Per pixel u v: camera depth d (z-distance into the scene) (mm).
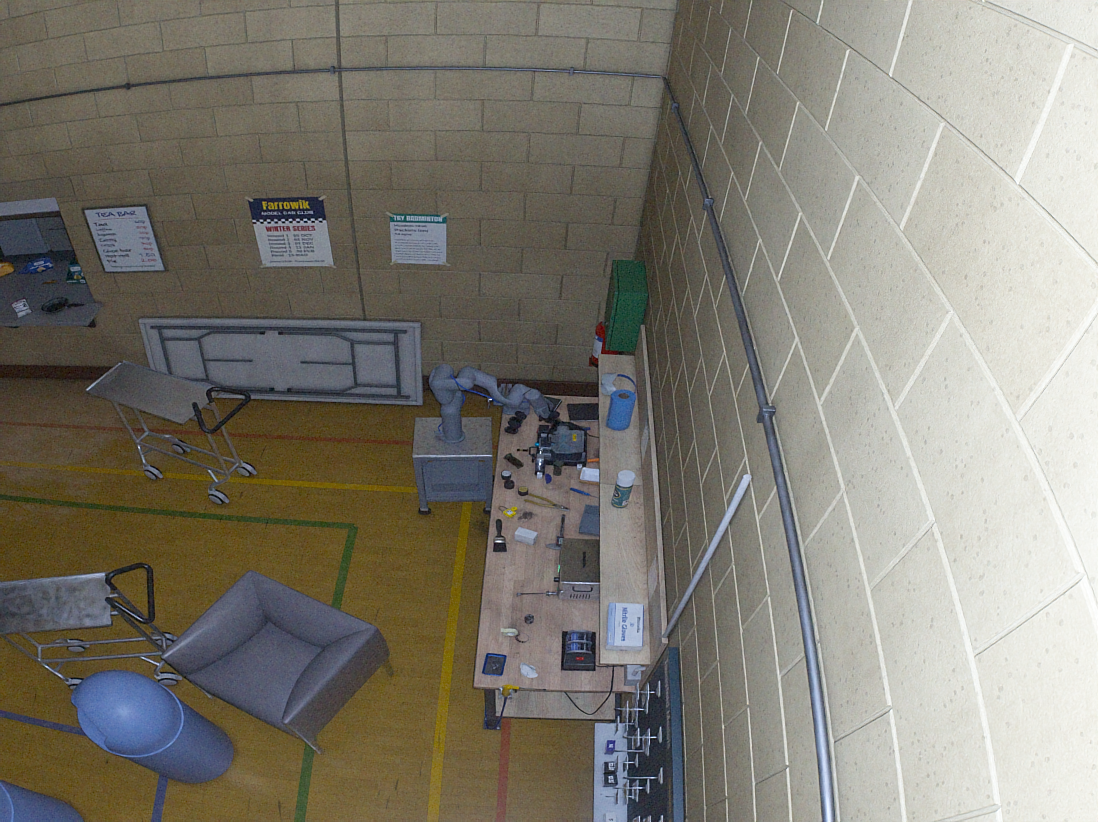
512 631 3224
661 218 3555
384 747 3588
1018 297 758
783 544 1533
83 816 3019
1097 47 538
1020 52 675
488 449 4288
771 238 1744
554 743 3673
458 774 3504
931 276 976
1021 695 665
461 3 3158
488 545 3617
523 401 4017
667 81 3432
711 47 2414
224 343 5088
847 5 1160
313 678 3173
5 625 2971
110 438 5040
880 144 1107
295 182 4081
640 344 3893
